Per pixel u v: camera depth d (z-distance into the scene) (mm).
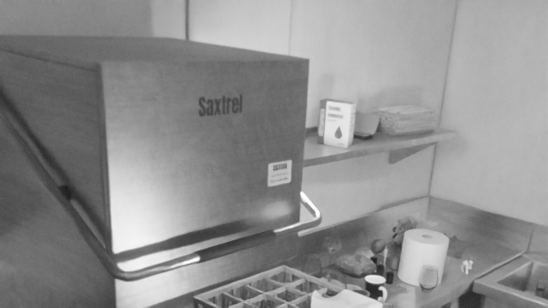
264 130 1693
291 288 2639
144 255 1523
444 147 3696
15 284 1914
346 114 2615
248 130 1650
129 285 1517
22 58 1456
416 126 3073
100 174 1392
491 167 3555
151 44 1746
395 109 2993
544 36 3196
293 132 1781
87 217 1471
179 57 1488
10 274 1892
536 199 3448
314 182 2986
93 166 1400
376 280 2791
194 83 1475
